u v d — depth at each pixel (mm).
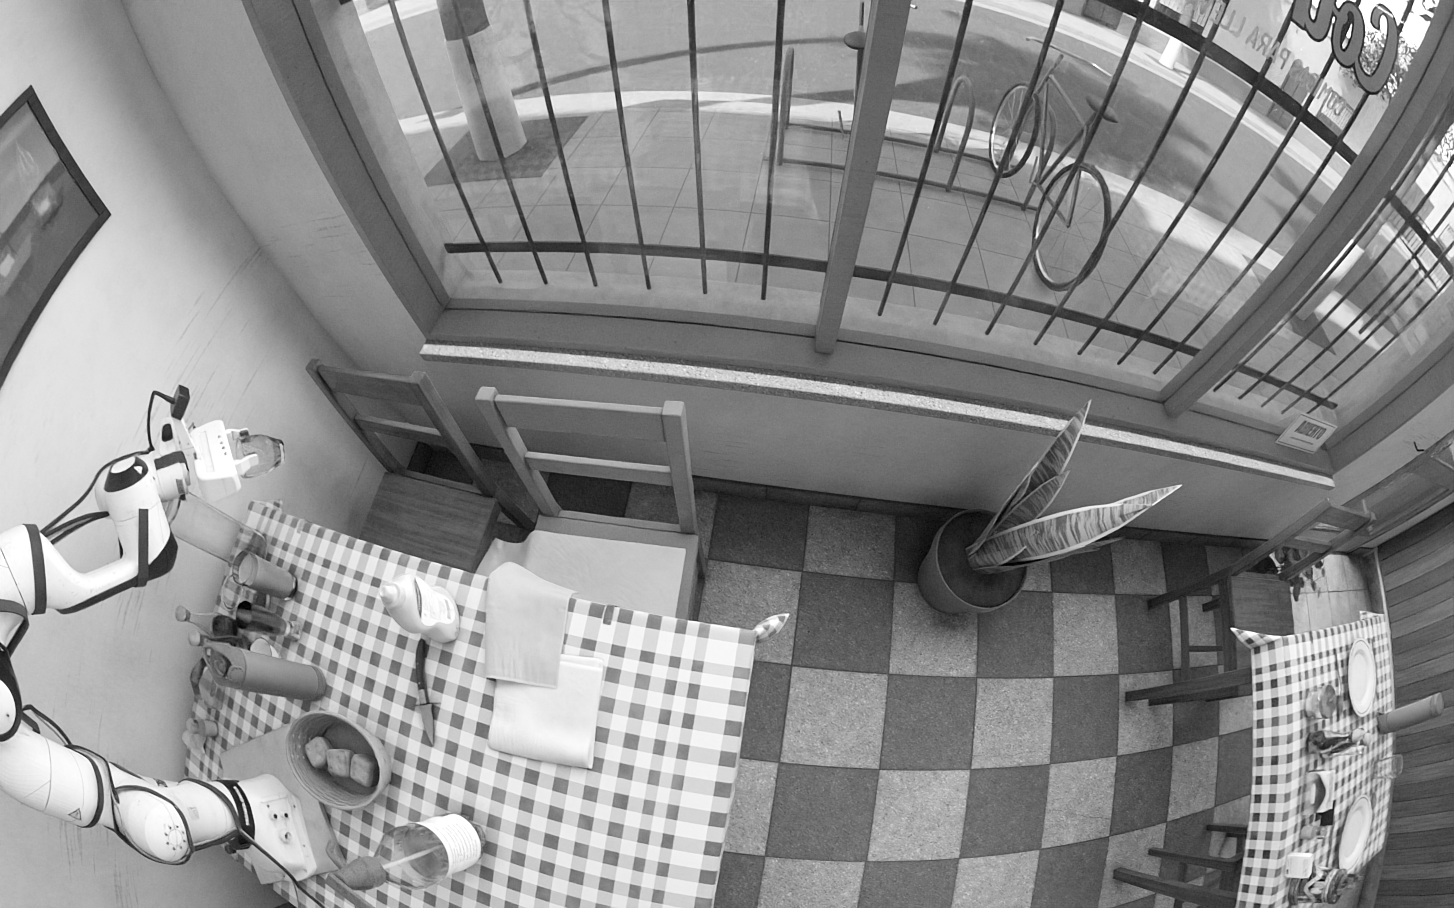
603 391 1246
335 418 1221
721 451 1446
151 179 445
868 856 1152
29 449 269
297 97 506
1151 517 1441
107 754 342
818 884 1114
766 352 1063
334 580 779
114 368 472
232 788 443
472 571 1109
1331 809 424
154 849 202
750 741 1329
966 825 1180
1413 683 821
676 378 1067
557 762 658
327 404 1179
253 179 639
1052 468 1063
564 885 567
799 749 1318
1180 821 1068
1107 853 1066
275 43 405
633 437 883
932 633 1477
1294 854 417
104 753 335
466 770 645
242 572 648
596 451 1566
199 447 538
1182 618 1275
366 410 1360
